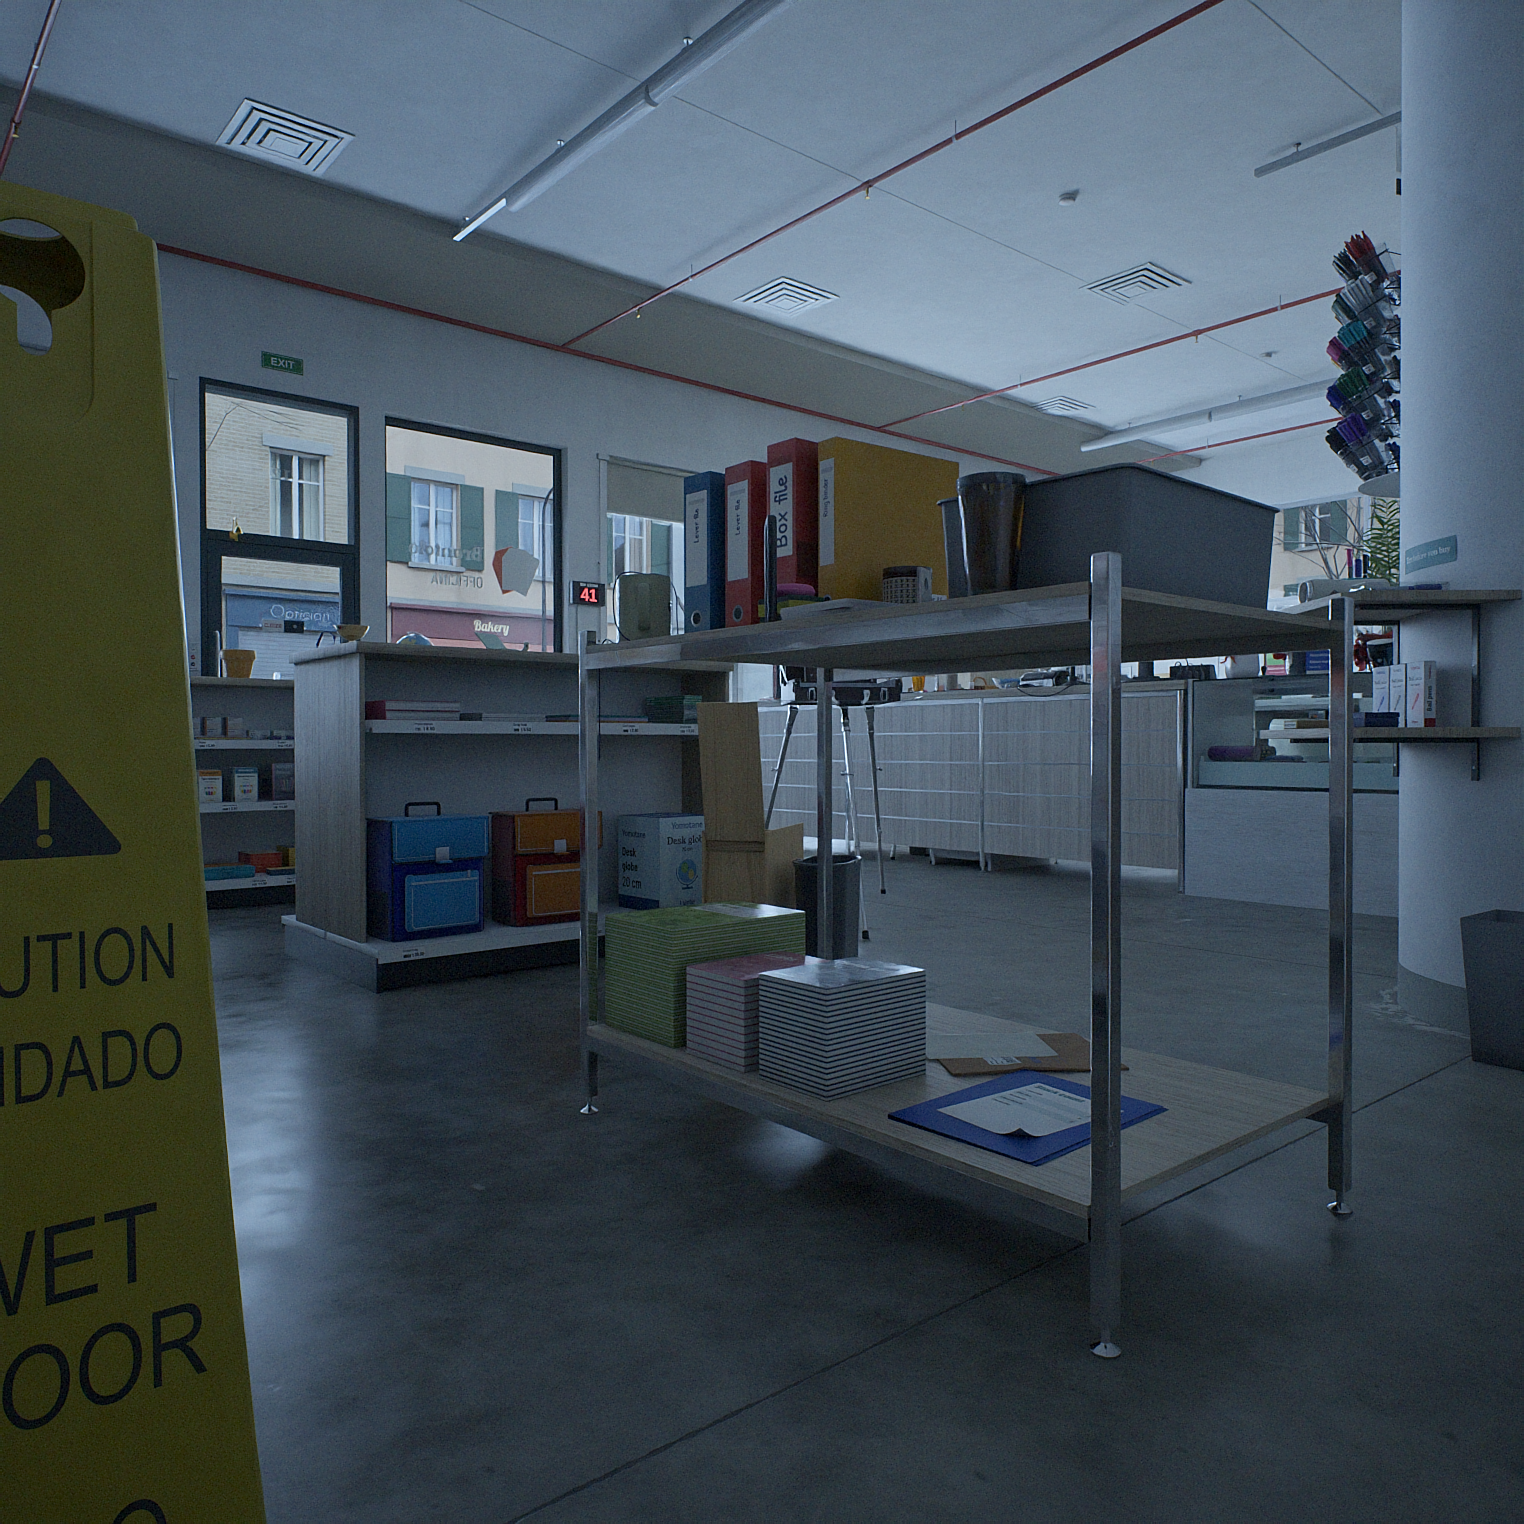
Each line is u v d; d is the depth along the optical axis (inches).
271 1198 65.54
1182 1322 51.27
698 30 221.20
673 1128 77.40
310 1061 94.04
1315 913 175.53
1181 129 257.09
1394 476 121.11
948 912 177.28
